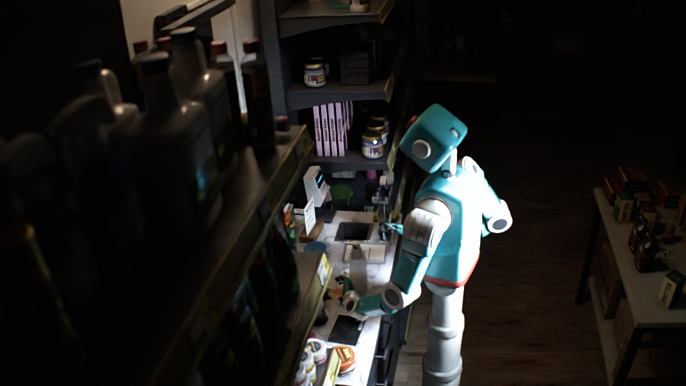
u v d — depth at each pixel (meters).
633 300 1.905
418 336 2.886
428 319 1.690
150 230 0.748
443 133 1.337
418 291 1.485
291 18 1.988
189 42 0.797
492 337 2.824
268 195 0.860
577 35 4.931
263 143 0.974
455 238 1.428
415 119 1.398
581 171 4.281
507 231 3.649
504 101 5.447
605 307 2.560
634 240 2.133
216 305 0.675
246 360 0.893
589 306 2.936
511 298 3.074
